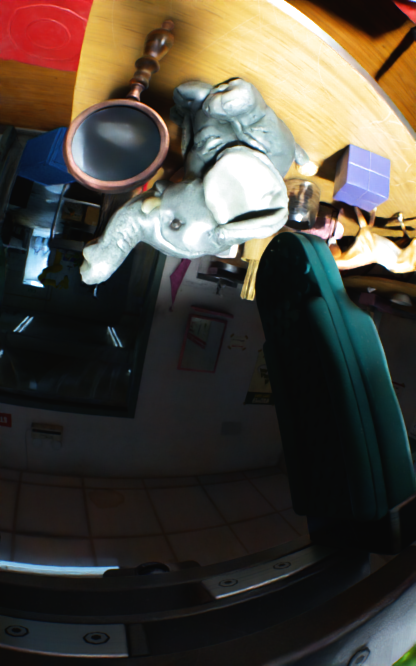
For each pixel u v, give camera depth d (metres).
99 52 0.201
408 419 1.966
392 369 2.223
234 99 0.222
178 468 2.733
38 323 7.558
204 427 2.744
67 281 4.004
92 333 8.146
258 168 0.260
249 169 0.262
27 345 5.186
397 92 0.658
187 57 0.210
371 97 0.193
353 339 0.054
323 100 0.231
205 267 2.243
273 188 0.274
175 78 0.251
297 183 0.460
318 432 0.059
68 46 0.384
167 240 0.299
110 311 10.394
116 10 0.135
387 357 2.294
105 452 2.372
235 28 0.155
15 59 0.387
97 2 0.120
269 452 3.226
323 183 0.449
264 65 0.202
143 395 2.412
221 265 2.059
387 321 2.346
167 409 2.535
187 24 0.157
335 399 0.051
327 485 0.053
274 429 3.161
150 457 2.572
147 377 2.393
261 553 0.060
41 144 1.656
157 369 2.415
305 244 0.065
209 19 0.148
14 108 1.224
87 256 0.281
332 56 0.158
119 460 2.445
